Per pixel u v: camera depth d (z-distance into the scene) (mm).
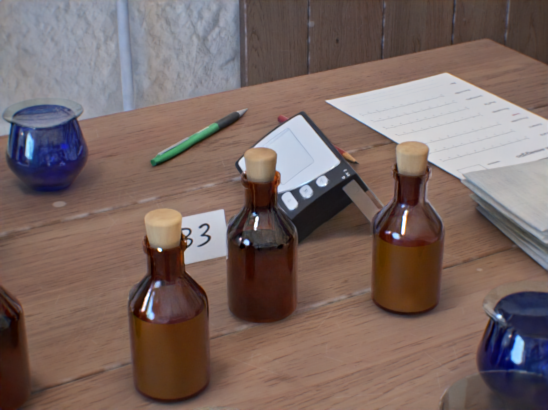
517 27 2700
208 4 2459
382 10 2510
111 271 846
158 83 2474
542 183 899
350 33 2495
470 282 829
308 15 2433
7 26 2264
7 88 2313
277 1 2382
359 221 914
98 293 818
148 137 1063
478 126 1082
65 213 928
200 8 2454
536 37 2738
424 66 1228
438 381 722
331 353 750
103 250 874
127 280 834
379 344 759
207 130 1058
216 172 995
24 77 2322
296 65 2464
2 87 2307
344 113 1113
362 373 730
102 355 749
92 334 771
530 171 920
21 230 905
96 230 902
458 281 831
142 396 709
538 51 2759
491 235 893
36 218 920
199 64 2505
